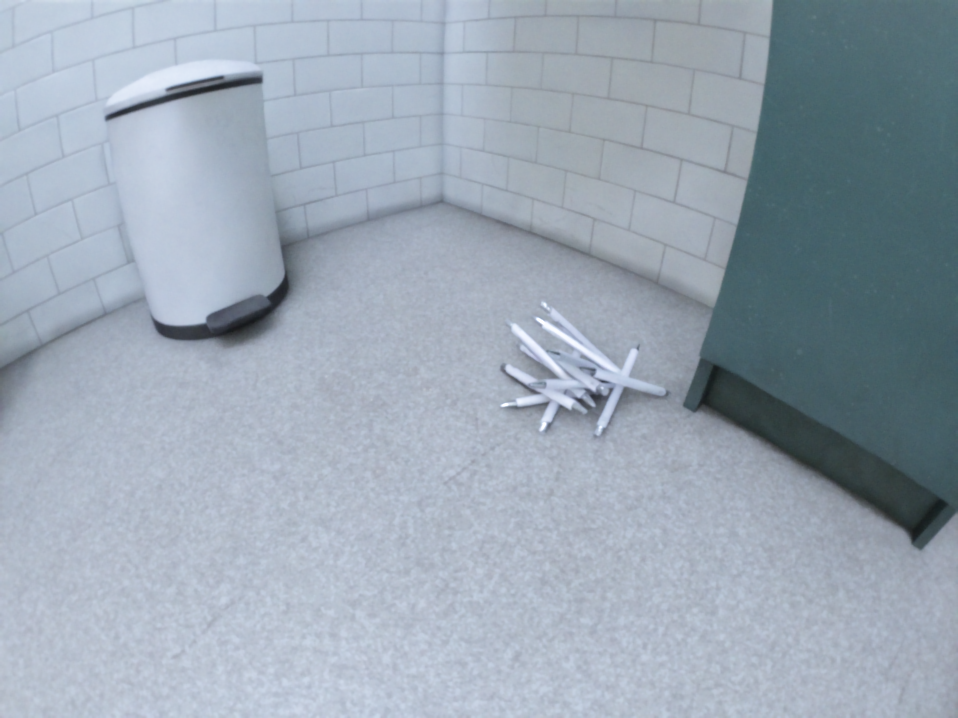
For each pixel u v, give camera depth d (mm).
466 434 453
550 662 264
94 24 376
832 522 344
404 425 459
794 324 343
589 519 370
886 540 312
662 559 333
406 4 761
